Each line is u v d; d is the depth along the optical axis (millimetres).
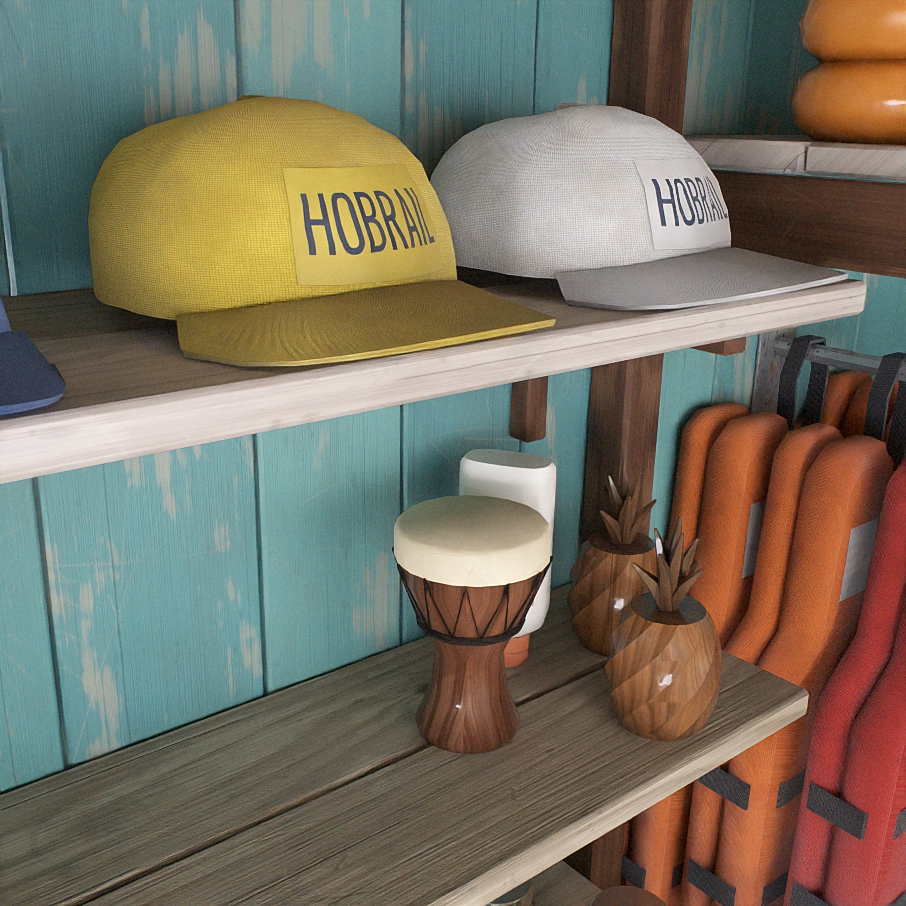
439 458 804
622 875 1049
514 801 642
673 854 1022
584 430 905
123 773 661
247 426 409
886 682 854
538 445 873
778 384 1072
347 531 765
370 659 802
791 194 740
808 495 892
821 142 752
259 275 440
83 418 366
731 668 799
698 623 687
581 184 575
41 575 626
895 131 725
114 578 655
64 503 622
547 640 836
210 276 443
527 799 644
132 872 577
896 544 848
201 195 443
